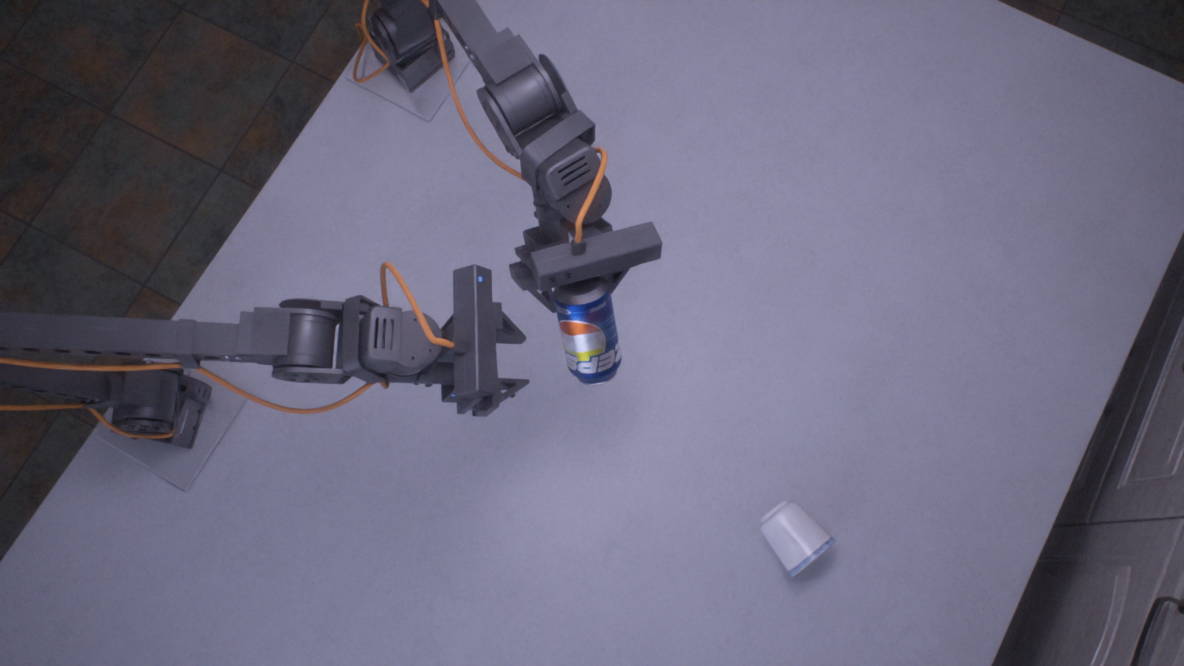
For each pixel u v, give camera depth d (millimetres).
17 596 1341
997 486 1351
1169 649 1245
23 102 2354
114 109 2344
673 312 1425
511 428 1386
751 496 1354
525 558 1339
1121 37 2339
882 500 1350
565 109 960
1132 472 1569
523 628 1316
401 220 1471
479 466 1373
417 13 1340
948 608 1311
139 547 1354
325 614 1326
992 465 1359
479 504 1359
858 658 1297
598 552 1339
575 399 1395
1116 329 1405
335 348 1422
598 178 865
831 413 1382
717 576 1328
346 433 1389
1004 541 1332
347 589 1334
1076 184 1463
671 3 1557
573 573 1333
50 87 2363
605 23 1550
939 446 1367
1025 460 1360
